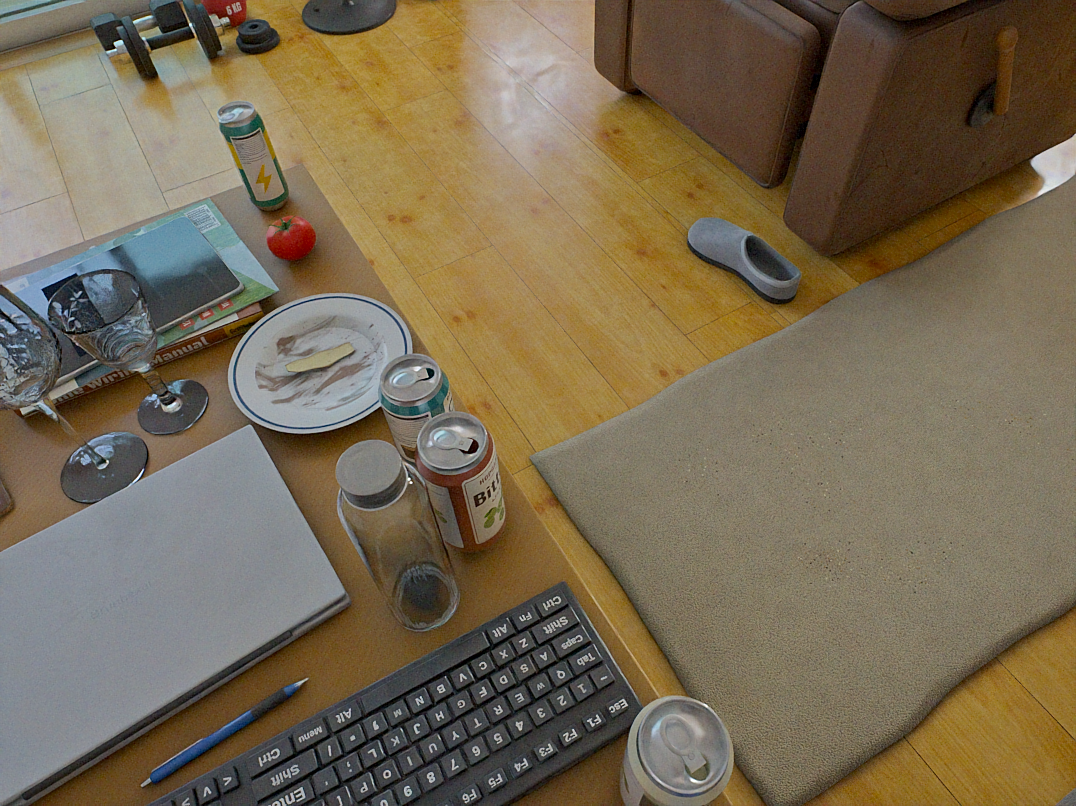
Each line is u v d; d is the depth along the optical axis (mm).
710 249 1530
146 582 665
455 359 1423
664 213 1652
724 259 1521
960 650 1061
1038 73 1375
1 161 1847
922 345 1399
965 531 1173
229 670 619
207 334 841
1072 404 1310
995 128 1441
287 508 704
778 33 1292
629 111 1887
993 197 1649
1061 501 1197
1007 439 1272
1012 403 1315
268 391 799
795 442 1282
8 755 582
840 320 1438
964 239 1560
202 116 1935
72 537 693
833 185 1353
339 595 652
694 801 444
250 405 781
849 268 1533
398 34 2151
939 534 1172
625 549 1170
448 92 1965
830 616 1100
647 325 1458
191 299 853
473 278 1551
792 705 1026
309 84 2009
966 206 1634
